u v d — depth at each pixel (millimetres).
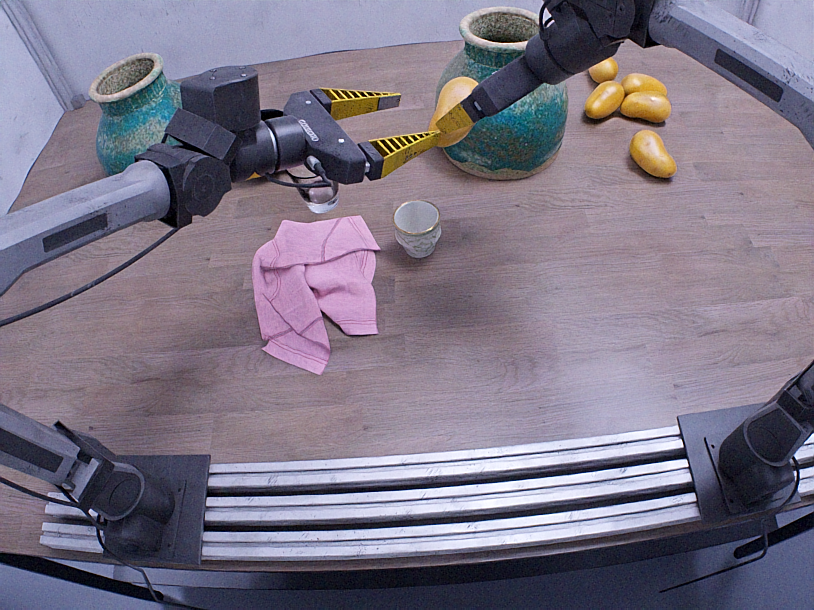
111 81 841
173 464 634
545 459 620
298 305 782
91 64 1135
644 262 806
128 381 745
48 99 1129
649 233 837
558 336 745
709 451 597
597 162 935
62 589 1382
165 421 707
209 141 475
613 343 733
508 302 781
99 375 754
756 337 720
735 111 1011
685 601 1296
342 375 733
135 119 817
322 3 1100
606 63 1019
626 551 1191
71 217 366
